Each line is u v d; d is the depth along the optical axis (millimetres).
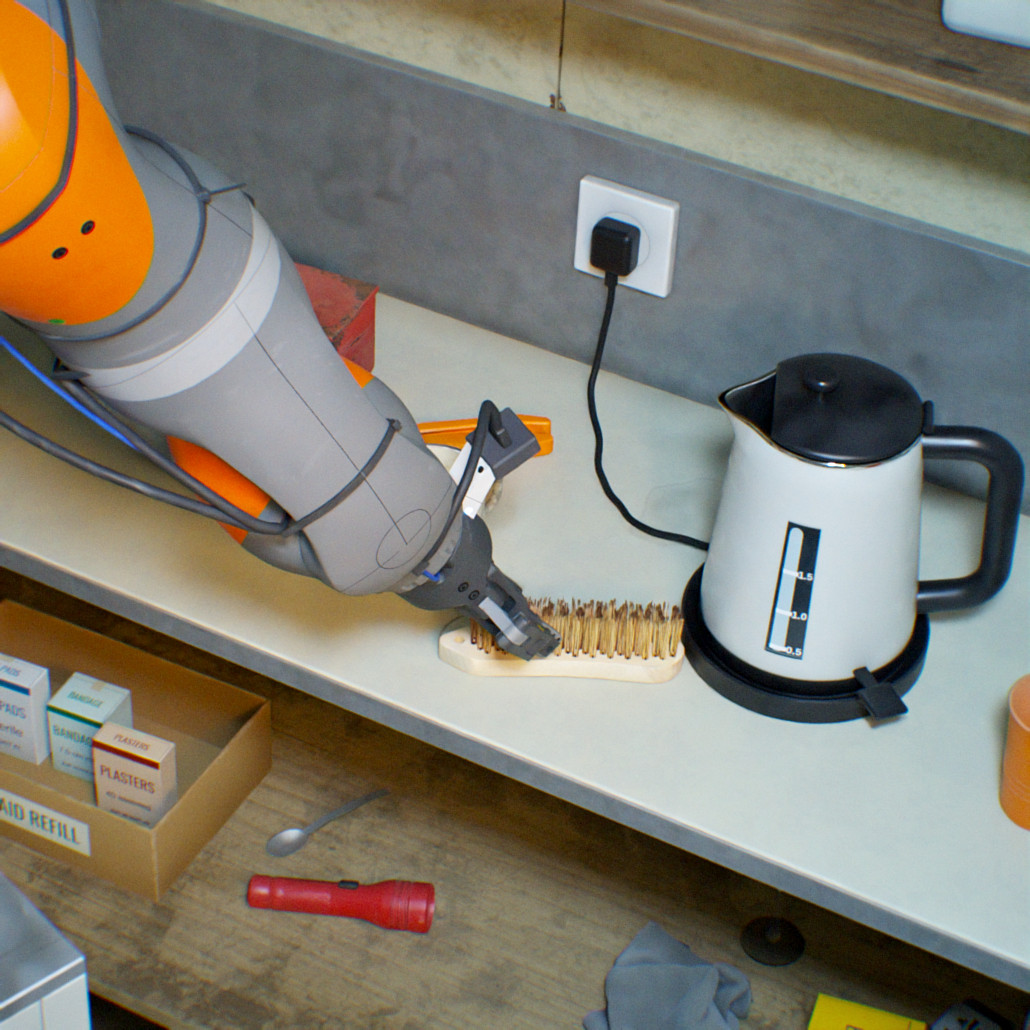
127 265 1218
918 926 1597
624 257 1950
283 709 2424
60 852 2237
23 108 1119
